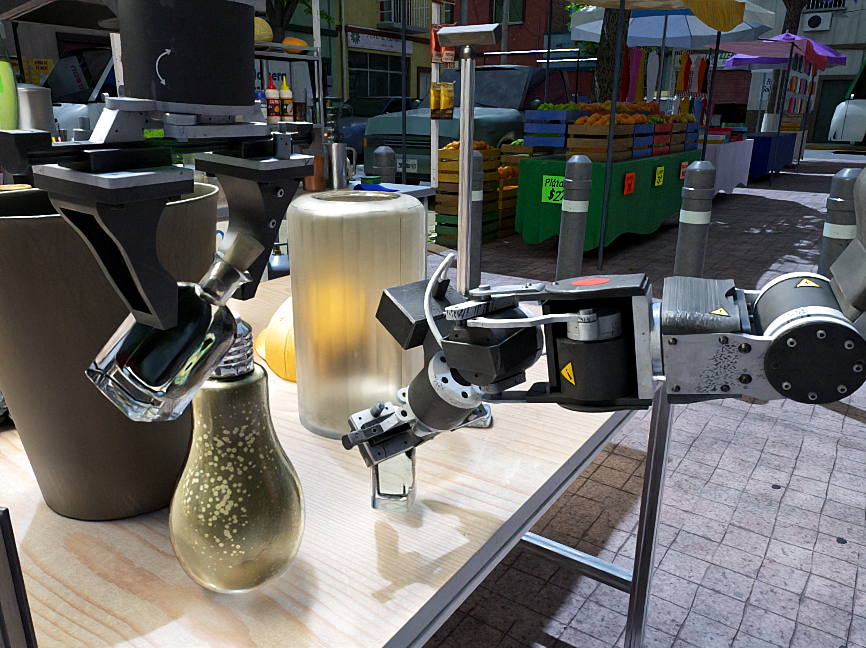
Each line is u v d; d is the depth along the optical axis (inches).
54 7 11.58
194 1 10.53
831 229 98.86
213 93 11.13
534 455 30.17
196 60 10.84
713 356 16.72
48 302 21.15
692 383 17.21
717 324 16.46
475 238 137.41
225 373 19.44
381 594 21.44
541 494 27.89
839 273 16.58
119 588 21.61
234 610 20.70
